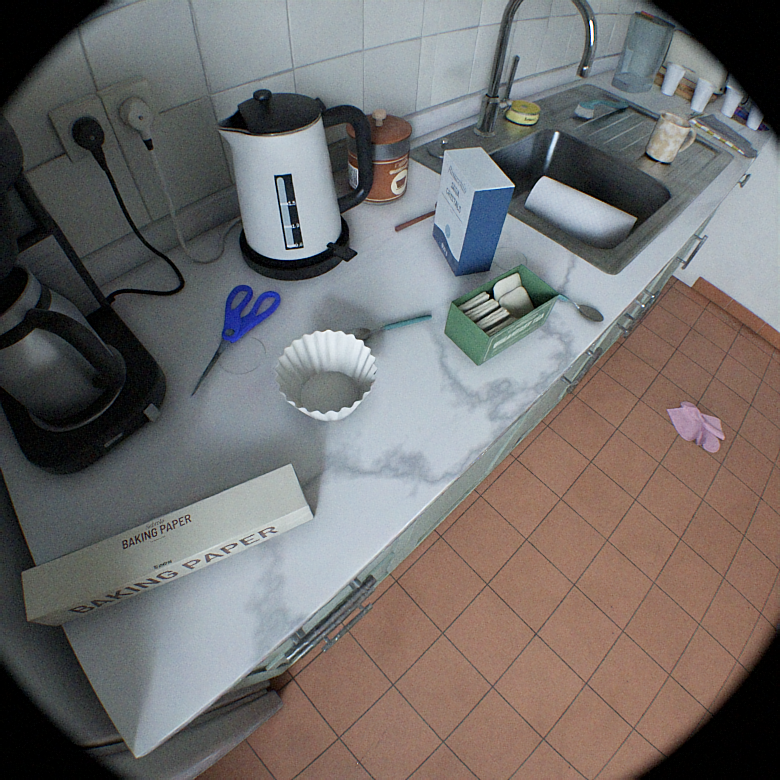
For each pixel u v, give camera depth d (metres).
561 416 1.554
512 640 1.137
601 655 1.109
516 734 1.001
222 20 0.497
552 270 0.659
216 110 0.582
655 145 0.886
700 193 0.831
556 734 0.997
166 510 0.433
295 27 0.571
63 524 0.418
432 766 0.960
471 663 1.104
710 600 1.181
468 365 0.549
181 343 0.559
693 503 1.365
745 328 1.849
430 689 1.067
